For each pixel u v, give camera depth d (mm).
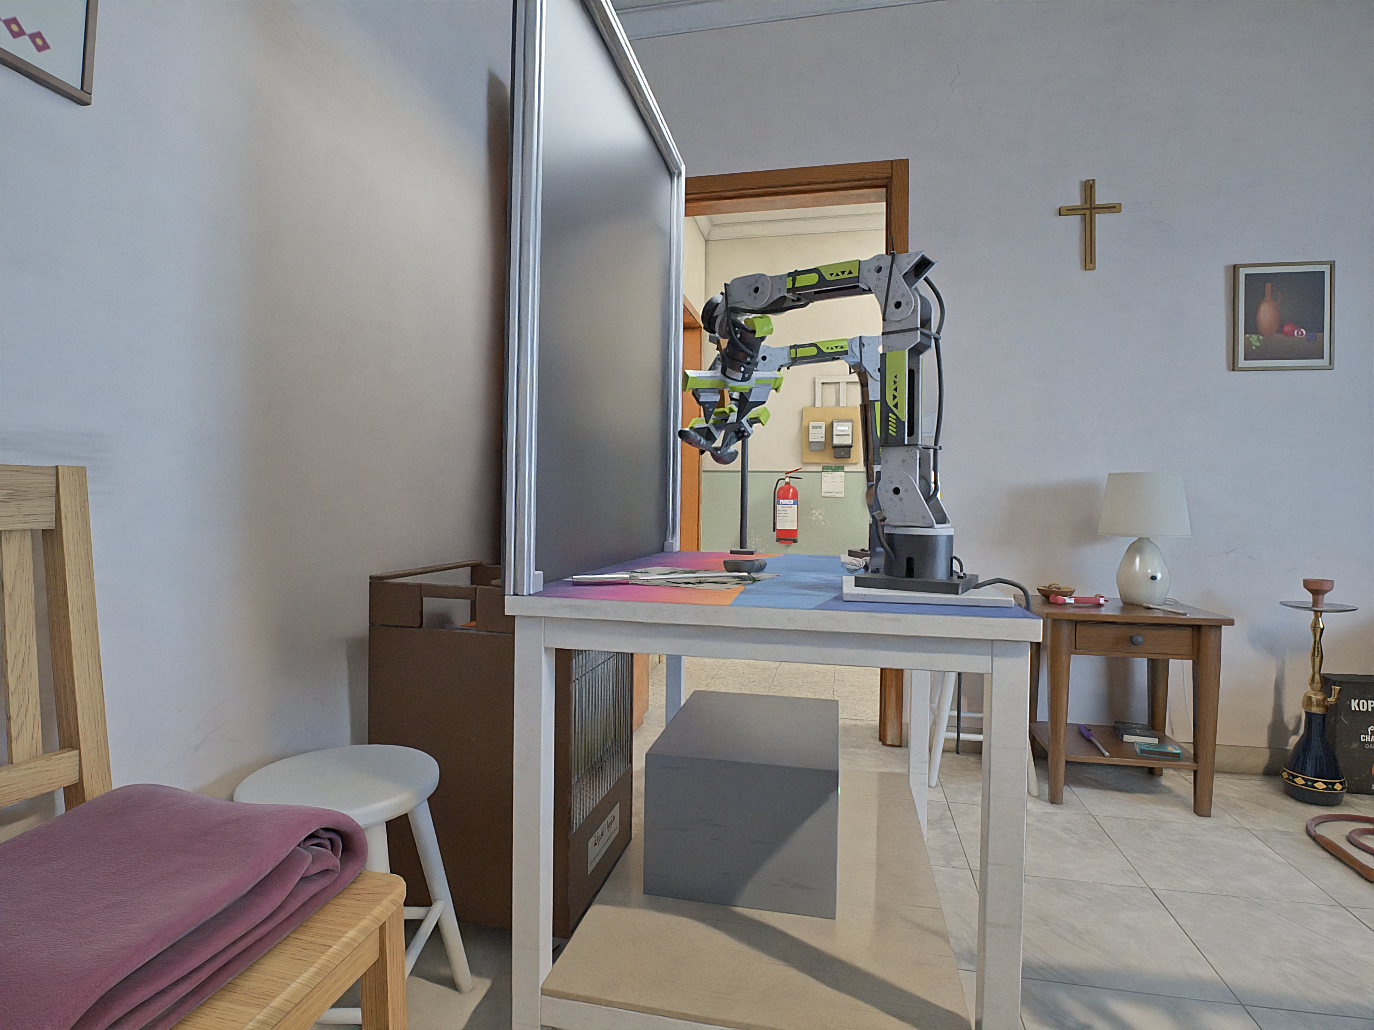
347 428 1408
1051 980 1280
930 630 812
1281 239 2291
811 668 3767
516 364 926
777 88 2669
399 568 1582
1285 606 2284
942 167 2534
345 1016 953
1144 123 2385
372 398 1482
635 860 1262
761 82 2683
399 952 776
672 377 1799
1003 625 795
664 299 1750
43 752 860
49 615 834
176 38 1019
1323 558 2260
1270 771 2280
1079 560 2426
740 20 2687
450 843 1359
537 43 927
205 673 1092
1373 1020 1158
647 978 944
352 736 1432
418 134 1622
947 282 2529
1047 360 2453
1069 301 2438
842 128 2614
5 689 777
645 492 1602
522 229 931
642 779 2222
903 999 907
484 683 1344
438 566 1603
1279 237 2292
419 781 1068
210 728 1101
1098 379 2416
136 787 762
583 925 1063
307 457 1302
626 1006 898
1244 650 2310
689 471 4841
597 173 1255
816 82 2636
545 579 1057
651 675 3568
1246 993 1236
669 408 1799
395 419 1560
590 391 1237
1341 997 1218
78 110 887
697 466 4829
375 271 1483
